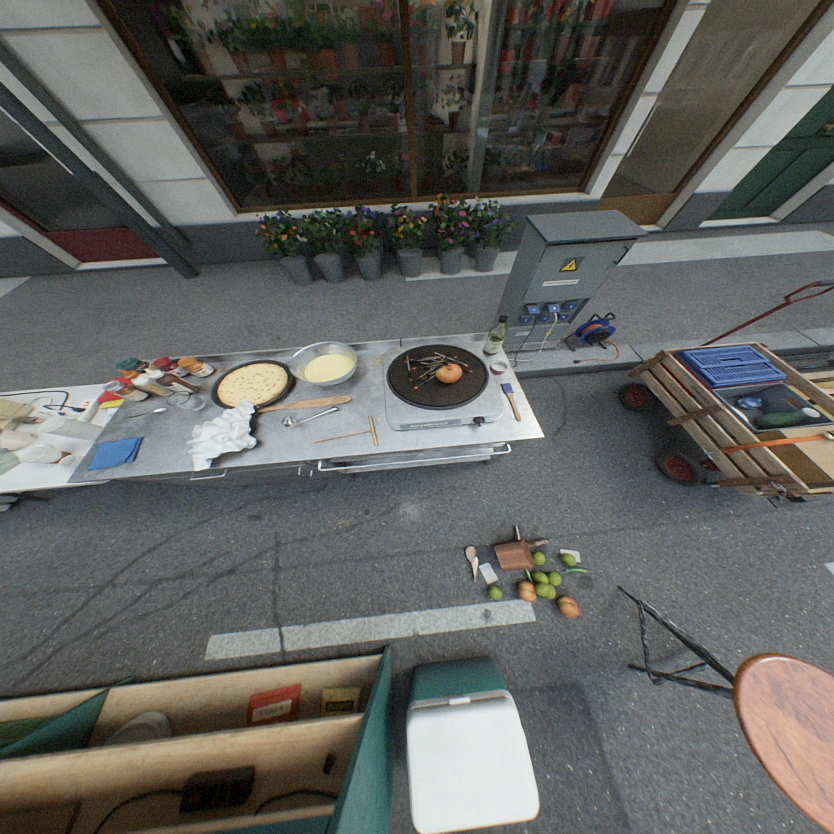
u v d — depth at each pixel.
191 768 0.727
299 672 1.062
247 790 0.687
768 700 0.688
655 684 1.000
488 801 0.745
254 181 2.725
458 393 0.893
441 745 0.807
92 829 0.673
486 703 0.871
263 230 2.225
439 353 1.015
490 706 0.859
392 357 1.031
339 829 0.514
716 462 1.324
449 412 0.866
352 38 2.093
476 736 0.816
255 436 0.935
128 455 0.887
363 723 0.750
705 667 1.023
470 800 0.747
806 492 1.024
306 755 0.736
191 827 0.535
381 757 0.823
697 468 1.391
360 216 2.499
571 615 1.158
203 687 1.043
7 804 0.699
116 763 0.736
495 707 0.855
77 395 1.239
